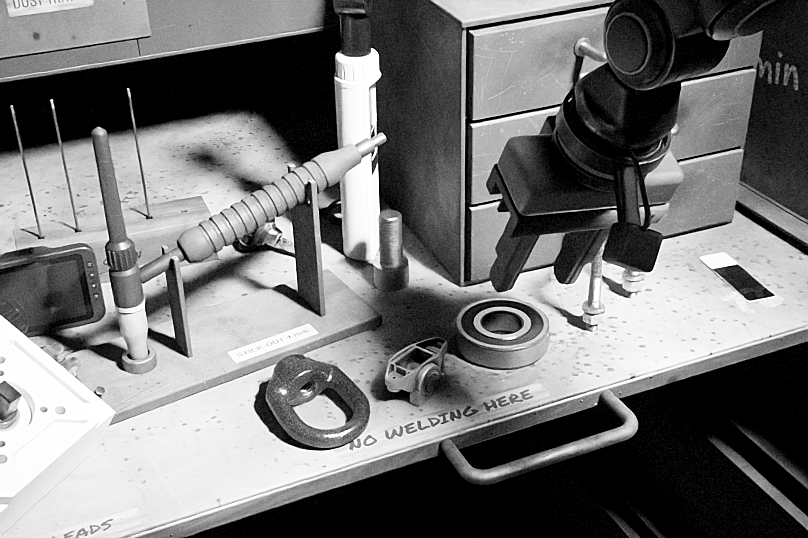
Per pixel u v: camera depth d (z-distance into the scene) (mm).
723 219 988
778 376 1067
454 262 924
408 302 908
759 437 1086
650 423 1302
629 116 634
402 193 1011
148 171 1138
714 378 1163
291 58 1582
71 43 976
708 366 841
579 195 681
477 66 821
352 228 952
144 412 792
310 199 824
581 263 775
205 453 753
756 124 1013
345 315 876
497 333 865
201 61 1531
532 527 1692
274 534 1959
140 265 954
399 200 1023
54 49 972
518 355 816
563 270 791
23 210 1071
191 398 806
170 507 709
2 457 661
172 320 840
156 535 701
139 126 1238
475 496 1885
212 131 1221
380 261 921
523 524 1721
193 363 826
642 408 1310
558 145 678
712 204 975
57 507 714
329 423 776
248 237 976
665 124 654
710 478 1214
